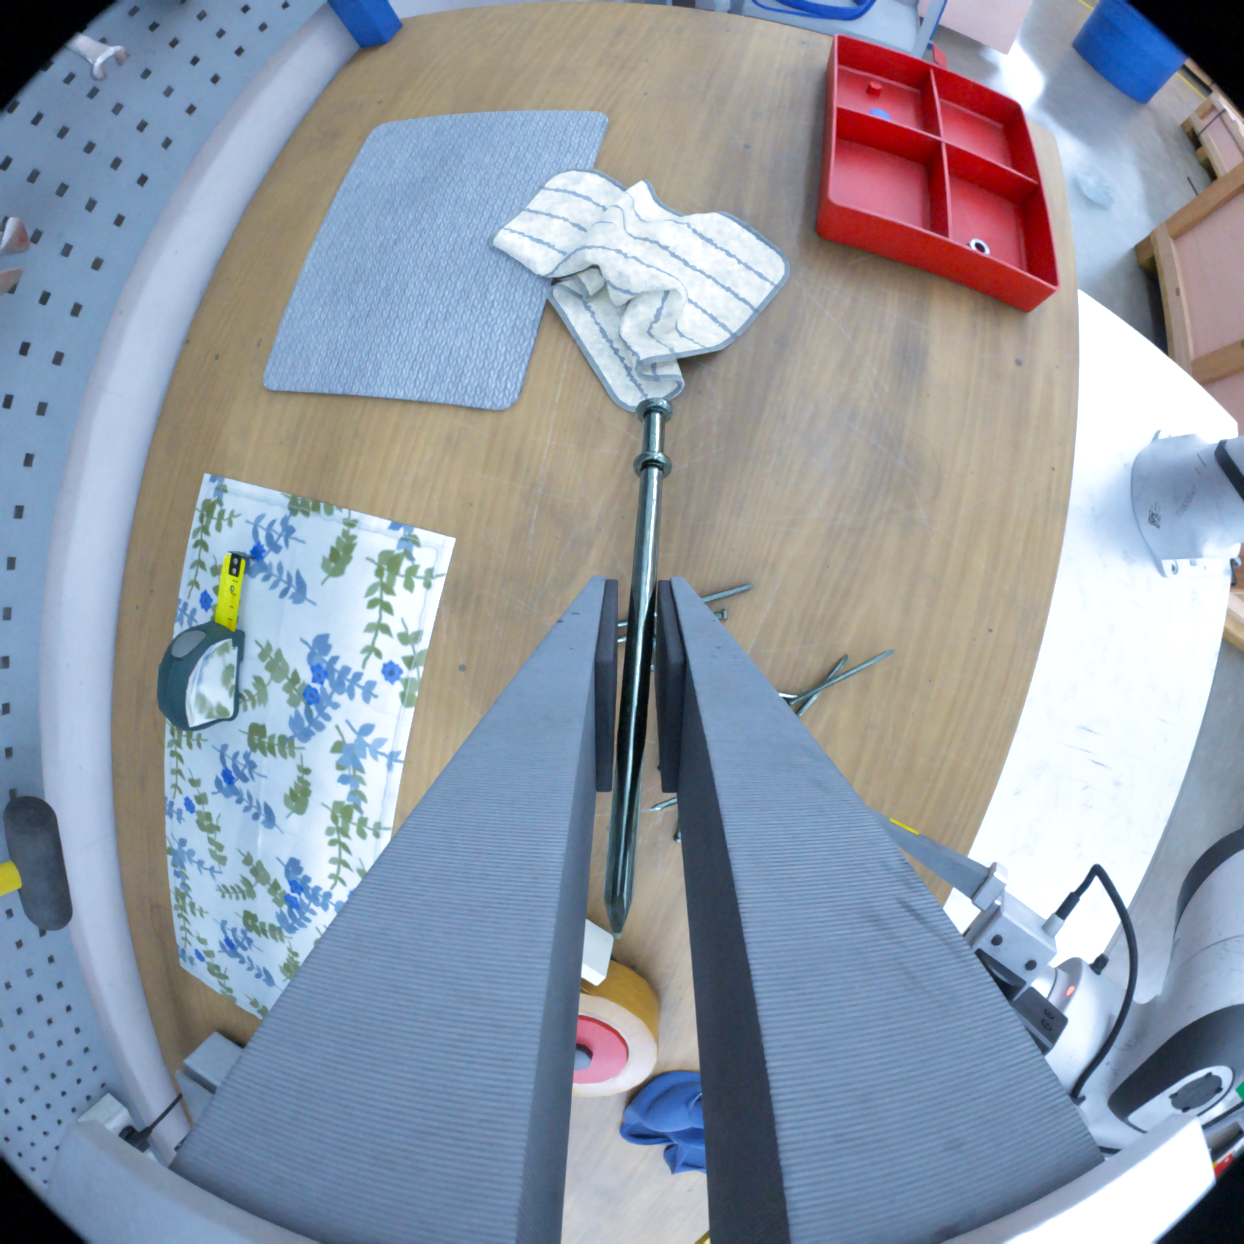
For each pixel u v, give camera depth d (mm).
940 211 304
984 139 310
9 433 219
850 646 363
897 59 279
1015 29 709
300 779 407
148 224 262
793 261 347
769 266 347
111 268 251
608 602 87
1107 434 493
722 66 333
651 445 104
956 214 324
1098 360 485
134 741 429
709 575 369
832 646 364
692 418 363
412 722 395
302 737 404
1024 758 531
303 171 375
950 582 353
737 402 359
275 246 382
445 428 378
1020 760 532
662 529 370
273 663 403
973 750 359
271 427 392
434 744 394
